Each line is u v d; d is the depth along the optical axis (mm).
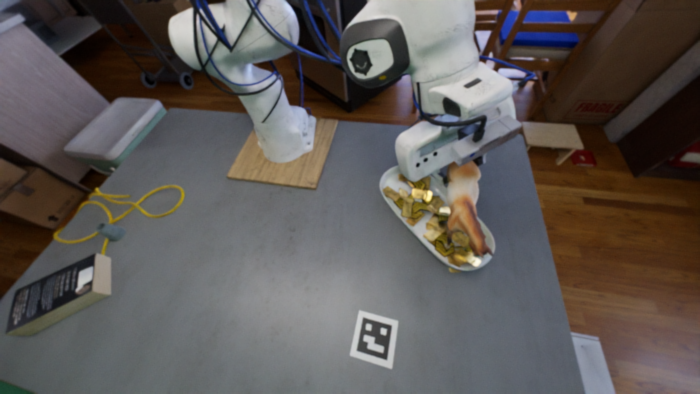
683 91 1281
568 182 1509
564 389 422
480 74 298
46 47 1490
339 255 585
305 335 500
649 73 1408
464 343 470
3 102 1353
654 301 1133
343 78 1693
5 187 1432
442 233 577
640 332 1075
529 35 1490
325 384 454
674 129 1302
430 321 494
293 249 603
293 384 458
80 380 491
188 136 869
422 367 455
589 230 1337
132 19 1904
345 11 1385
